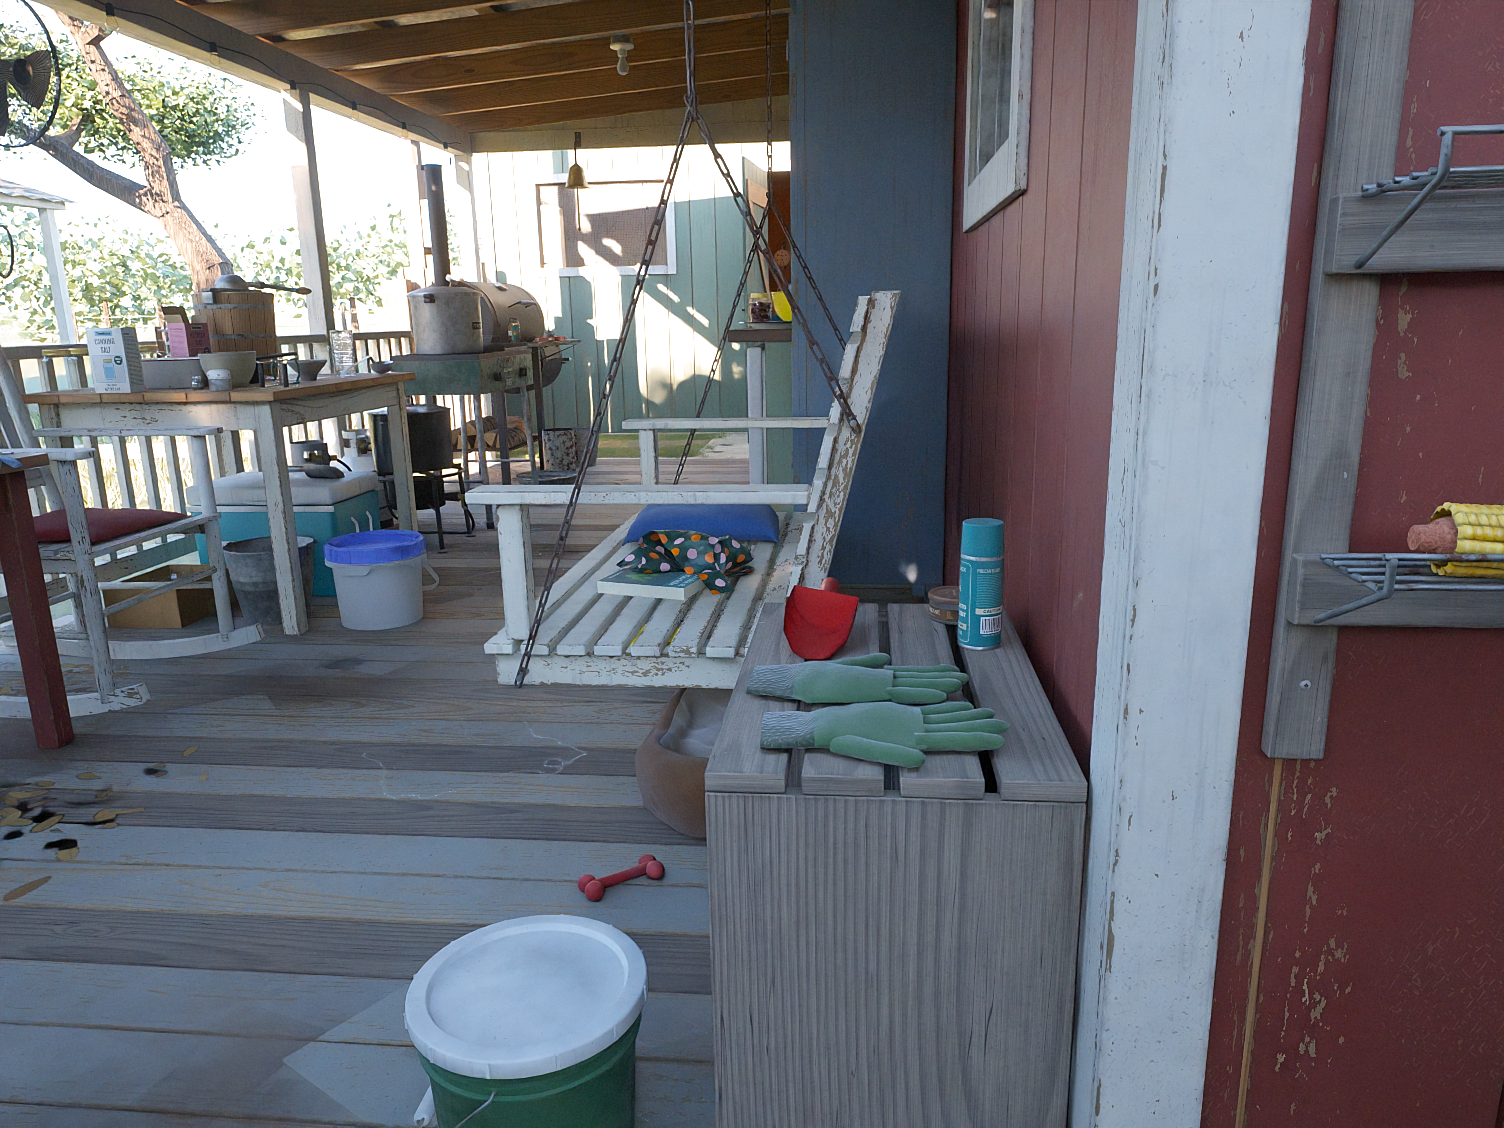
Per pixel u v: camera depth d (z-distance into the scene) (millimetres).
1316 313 705
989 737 935
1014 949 931
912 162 2539
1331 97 683
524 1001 1129
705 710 2391
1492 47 673
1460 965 827
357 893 1790
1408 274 711
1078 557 1041
